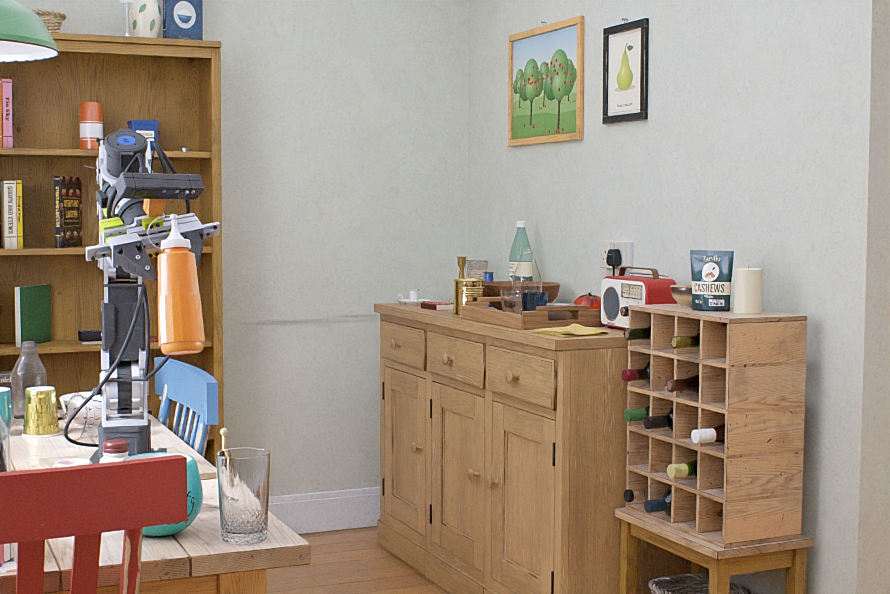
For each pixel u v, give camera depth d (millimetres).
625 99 3792
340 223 4667
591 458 3309
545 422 3356
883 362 2915
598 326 3604
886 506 2949
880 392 2917
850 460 2937
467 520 3861
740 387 2912
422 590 3976
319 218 4633
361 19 4647
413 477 4261
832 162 2969
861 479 2912
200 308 1746
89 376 4301
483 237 4757
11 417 2547
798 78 3073
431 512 4093
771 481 2968
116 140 1818
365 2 4648
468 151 4859
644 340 3302
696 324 3107
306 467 4678
